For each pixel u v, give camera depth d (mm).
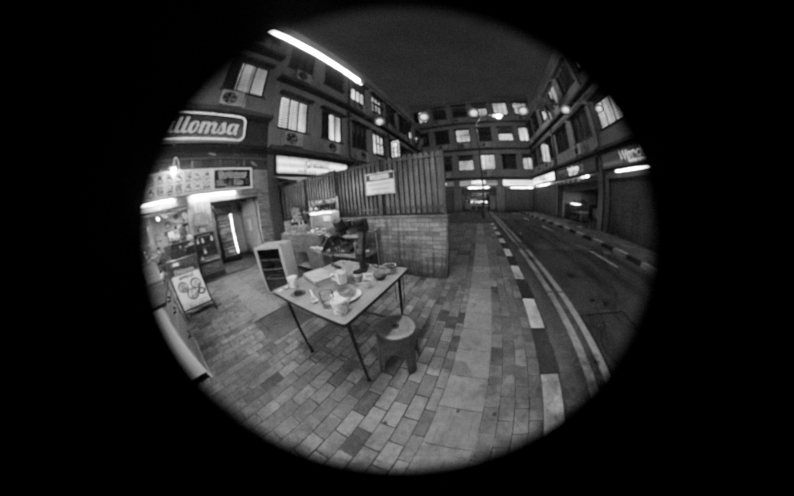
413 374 1043
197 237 2408
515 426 435
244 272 3205
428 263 2775
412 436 521
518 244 4184
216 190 2706
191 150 1877
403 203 2814
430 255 2727
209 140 2164
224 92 1883
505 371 909
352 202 3230
